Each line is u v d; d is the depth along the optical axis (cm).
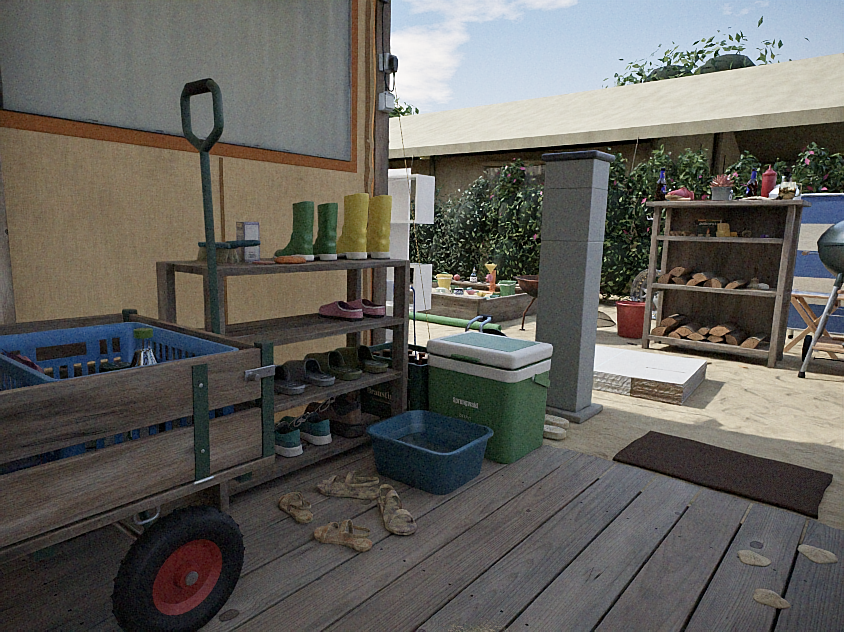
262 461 122.2
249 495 176.0
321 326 196.0
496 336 228.0
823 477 199.2
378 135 254.2
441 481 176.9
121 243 173.5
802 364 375.8
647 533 160.3
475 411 207.8
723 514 172.6
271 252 216.1
